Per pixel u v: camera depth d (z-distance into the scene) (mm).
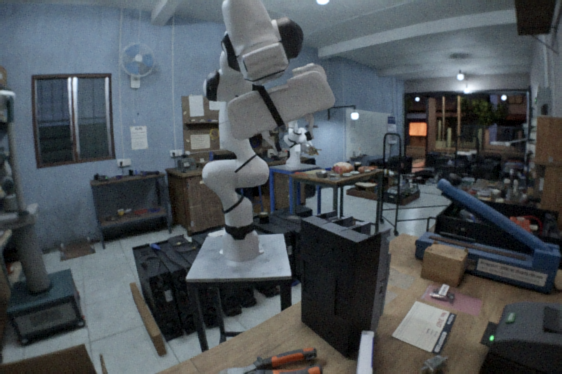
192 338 1498
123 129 3122
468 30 3213
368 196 4850
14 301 1158
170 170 3369
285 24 512
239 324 1661
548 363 240
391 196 4472
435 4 2947
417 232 3133
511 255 605
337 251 439
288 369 423
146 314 1469
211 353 460
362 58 6082
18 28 1982
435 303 575
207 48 3761
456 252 676
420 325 503
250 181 965
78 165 2778
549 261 493
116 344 1348
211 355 454
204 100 3847
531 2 1156
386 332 502
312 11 3526
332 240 447
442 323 496
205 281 858
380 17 3615
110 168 3065
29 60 2169
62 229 2689
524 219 984
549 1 1061
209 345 1447
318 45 5171
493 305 519
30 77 2219
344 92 6184
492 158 6573
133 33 2987
